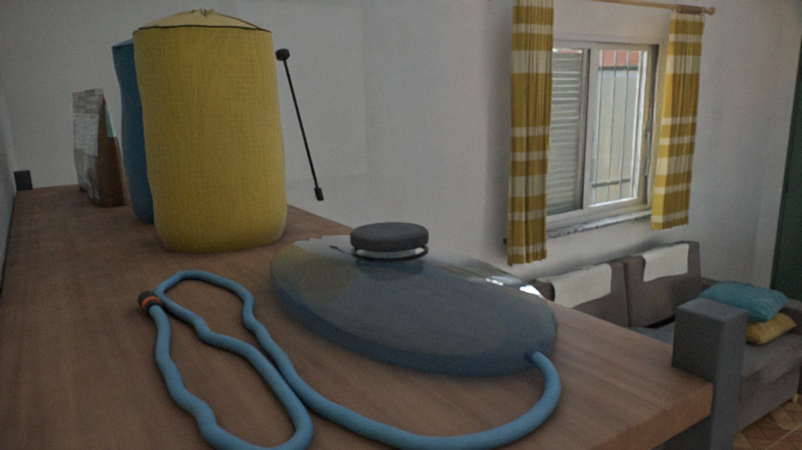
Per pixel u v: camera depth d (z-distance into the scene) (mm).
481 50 2525
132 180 817
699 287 3431
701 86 3526
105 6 1708
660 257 3179
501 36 2574
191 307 479
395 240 438
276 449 266
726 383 337
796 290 4098
